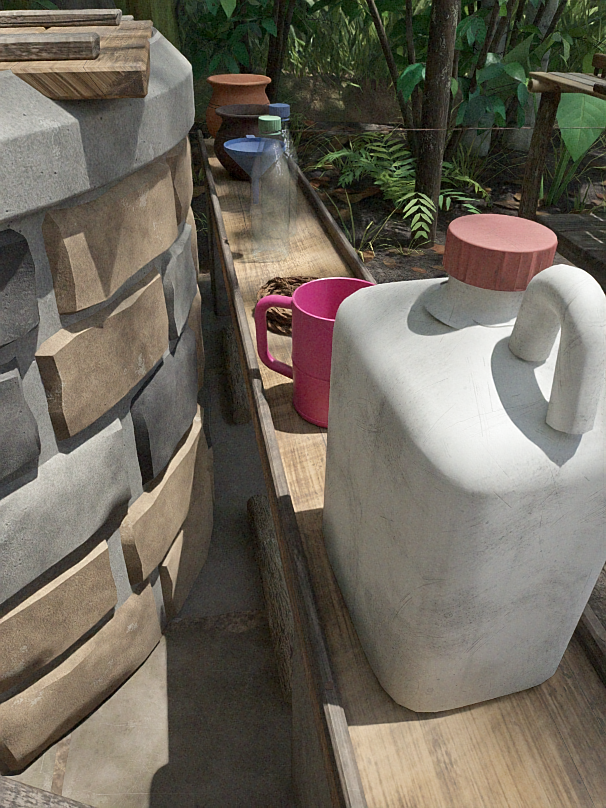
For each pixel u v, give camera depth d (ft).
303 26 9.619
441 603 1.128
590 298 0.881
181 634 3.127
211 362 5.233
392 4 8.336
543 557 1.100
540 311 0.974
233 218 3.955
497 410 0.991
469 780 1.250
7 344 1.769
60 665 2.488
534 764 1.276
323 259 3.438
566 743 1.313
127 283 2.217
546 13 9.149
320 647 1.404
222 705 2.824
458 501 0.991
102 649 2.644
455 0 6.041
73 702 2.604
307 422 2.226
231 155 3.925
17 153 1.562
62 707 2.552
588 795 1.226
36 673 2.422
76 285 1.899
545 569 1.123
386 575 1.233
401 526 1.126
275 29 8.407
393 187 7.728
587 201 8.791
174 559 3.015
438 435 0.993
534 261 1.030
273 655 3.038
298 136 9.765
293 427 2.201
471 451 0.964
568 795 1.226
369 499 1.265
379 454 1.171
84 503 2.255
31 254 1.779
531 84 5.657
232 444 4.358
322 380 2.073
